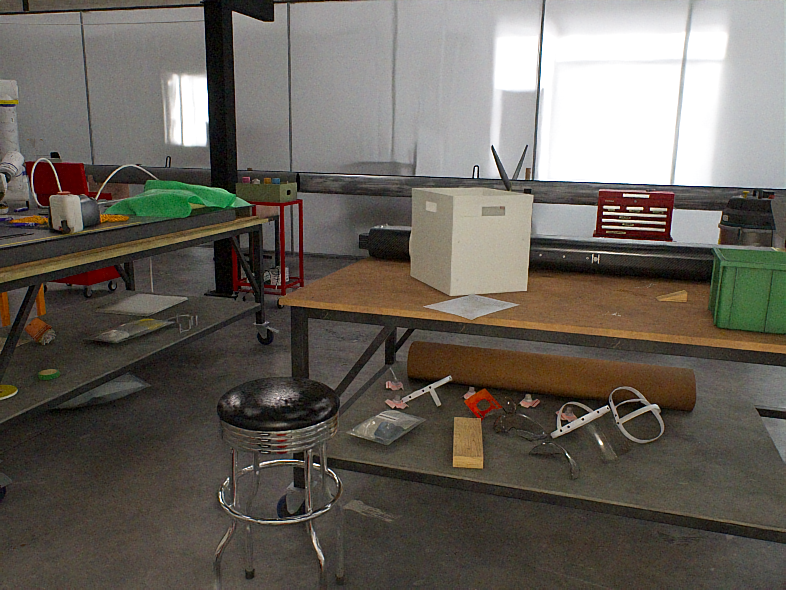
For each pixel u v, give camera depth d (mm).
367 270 3003
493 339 5235
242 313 4659
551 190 6216
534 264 3035
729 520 2181
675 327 2166
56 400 3109
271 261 8321
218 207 4538
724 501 2292
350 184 6779
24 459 3175
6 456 3201
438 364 3271
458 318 2275
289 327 5457
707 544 2604
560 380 3116
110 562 2425
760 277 2092
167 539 2569
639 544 2595
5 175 3852
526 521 2738
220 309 4693
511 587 2331
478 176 7311
